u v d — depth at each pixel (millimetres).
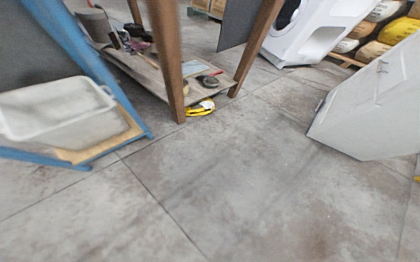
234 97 1046
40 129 492
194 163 693
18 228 483
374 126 617
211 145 767
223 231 536
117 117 520
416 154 876
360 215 621
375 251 545
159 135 774
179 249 491
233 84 861
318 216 601
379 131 622
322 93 1199
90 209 537
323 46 1222
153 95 970
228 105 984
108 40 1004
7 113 426
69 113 623
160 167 664
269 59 1441
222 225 547
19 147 655
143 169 650
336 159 793
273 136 851
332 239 555
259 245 520
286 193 648
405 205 669
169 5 301
